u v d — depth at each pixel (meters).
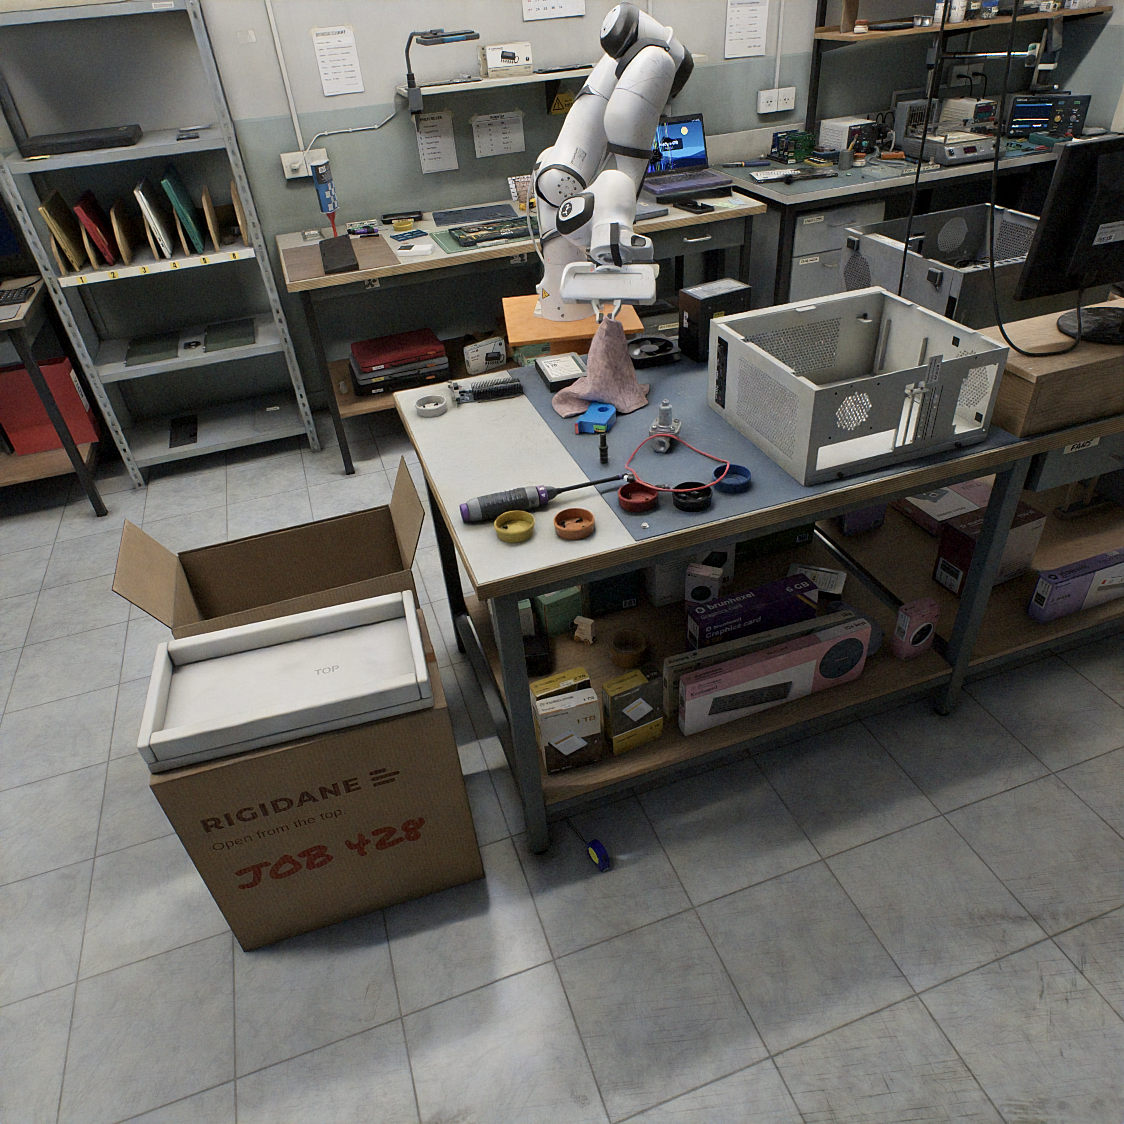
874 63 3.686
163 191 3.070
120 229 2.825
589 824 1.837
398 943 1.642
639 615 2.143
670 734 1.810
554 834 1.822
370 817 1.538
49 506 3.171
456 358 3.463
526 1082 1.422
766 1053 1.433
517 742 1.560
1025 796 1.817
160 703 1.414
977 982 1.504
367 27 2.999
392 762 1.474
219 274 3.285
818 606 2.123
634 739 1.769
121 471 3.364
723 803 1.857
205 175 3.085
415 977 1.584
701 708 1.767
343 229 3.263
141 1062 1.493
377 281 2.848
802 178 3.307
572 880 1.728
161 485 3.244
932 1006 1.476
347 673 1.485
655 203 3.148
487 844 1.813
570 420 1.723
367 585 1.755
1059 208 1.418
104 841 1.891
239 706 1.436
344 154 3.198
